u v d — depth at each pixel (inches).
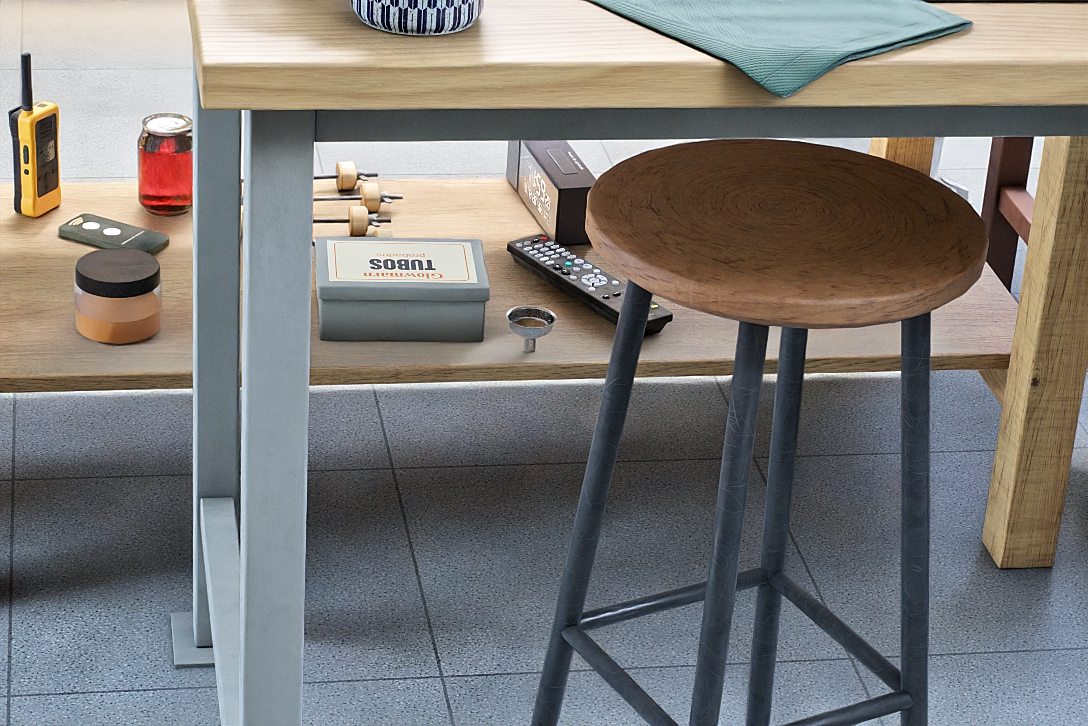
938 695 98.78
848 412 118.73
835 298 72.16
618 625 101.75
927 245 75.40
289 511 67.12
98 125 143.36
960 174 144.66
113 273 100.76
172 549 104.72
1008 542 106.68
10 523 105.73
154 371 99.51
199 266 91.09
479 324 102.98
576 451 113.94
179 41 155.64
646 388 119.62
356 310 102.17
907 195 78.59
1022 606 104.81
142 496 108.27
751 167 79.79
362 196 113.52
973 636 102.61
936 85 62.94
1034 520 106.40
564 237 111.68
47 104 110.23
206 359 92.77
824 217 76.75
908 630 81.66
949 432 117.61
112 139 141.74
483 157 142.67
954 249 75.28
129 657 97.74
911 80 62.77
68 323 102.65
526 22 63.32
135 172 137.96
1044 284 101.46
